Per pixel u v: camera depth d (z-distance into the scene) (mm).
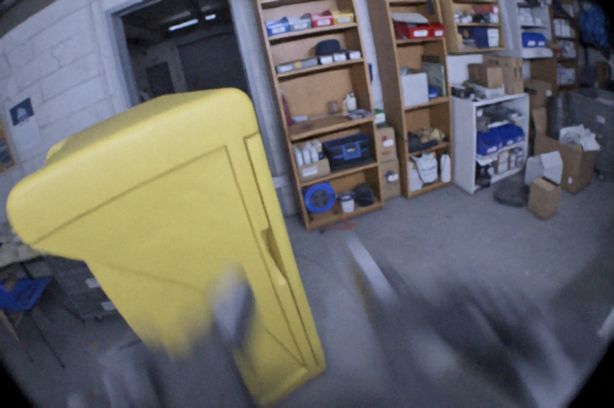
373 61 2365
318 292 1823
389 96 2363
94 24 1745
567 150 1923
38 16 1541
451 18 1941
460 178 2497
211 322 85
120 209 643
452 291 73
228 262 863
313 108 2392
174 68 10225
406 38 2034
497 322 57
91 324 1750
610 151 1760
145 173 652
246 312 109
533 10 2157
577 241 1495
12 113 1754
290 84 2281
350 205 2446
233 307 96
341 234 2324
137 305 726
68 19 1654
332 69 2304
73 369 1341
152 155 654
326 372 1294
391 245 2078
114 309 1692
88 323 1760
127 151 614
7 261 1440
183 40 9709
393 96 2297
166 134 664
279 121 2284
